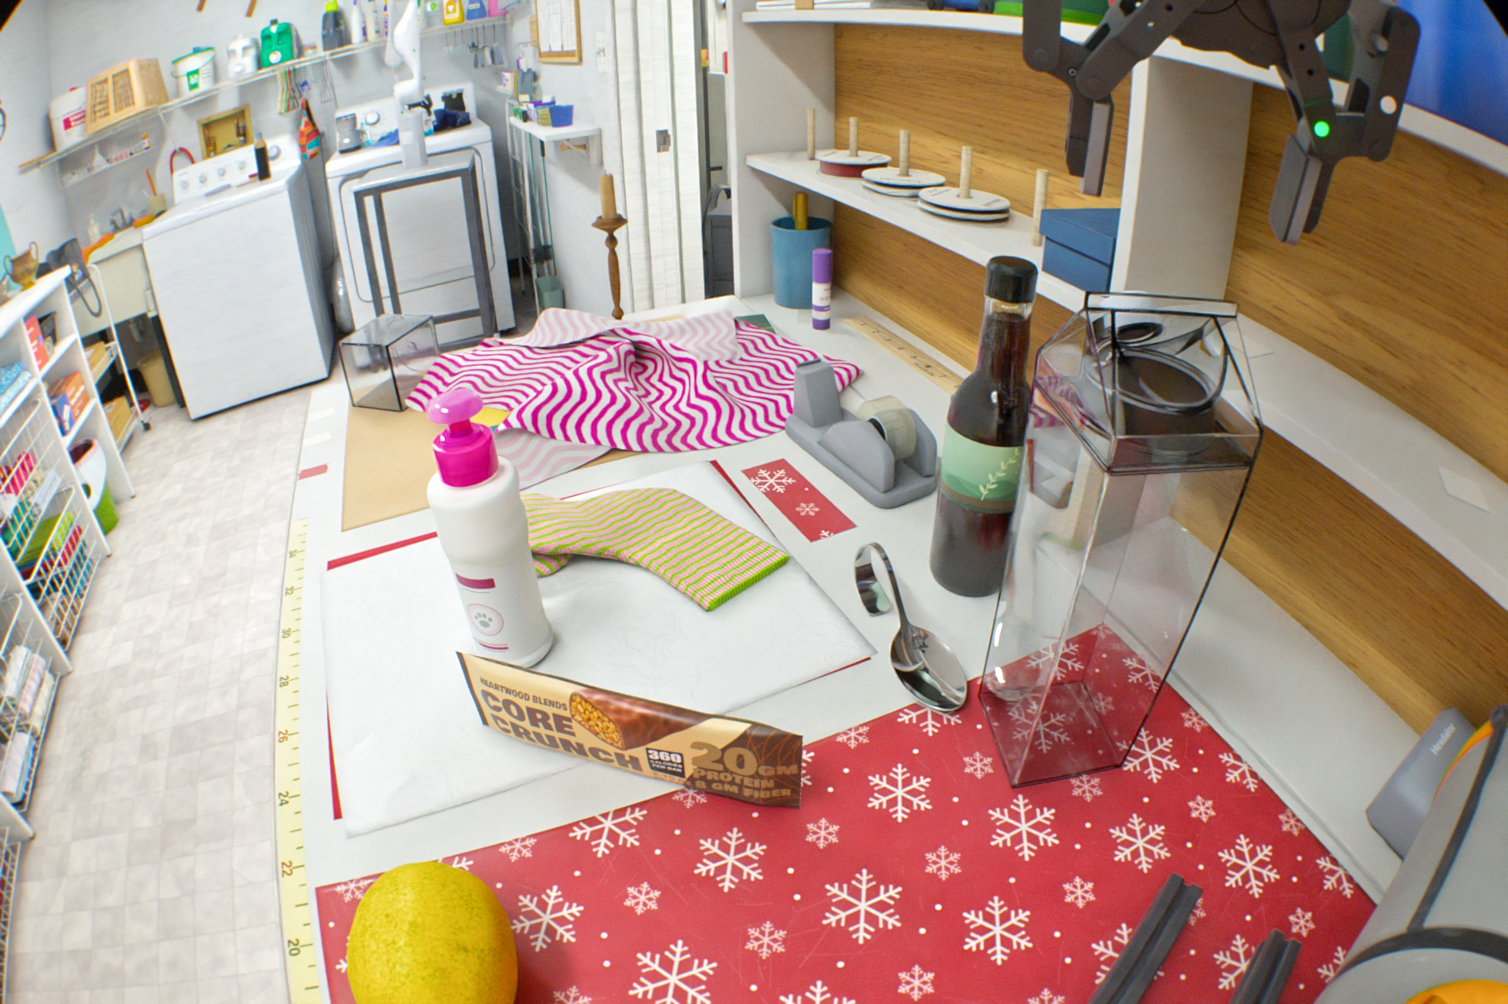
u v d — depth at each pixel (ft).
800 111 2.873
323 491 2.127
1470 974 0.285
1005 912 1.097
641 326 2.860
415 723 1.432
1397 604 1.282
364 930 0.853
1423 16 0.627
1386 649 1.324
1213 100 1.254
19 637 4.821
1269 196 1.355
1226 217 1.443
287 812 1.233
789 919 1.115
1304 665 1.462
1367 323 1.219
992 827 1.232
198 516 7.325
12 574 4.558
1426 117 0.686
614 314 2.883
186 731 4.900
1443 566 1.150
